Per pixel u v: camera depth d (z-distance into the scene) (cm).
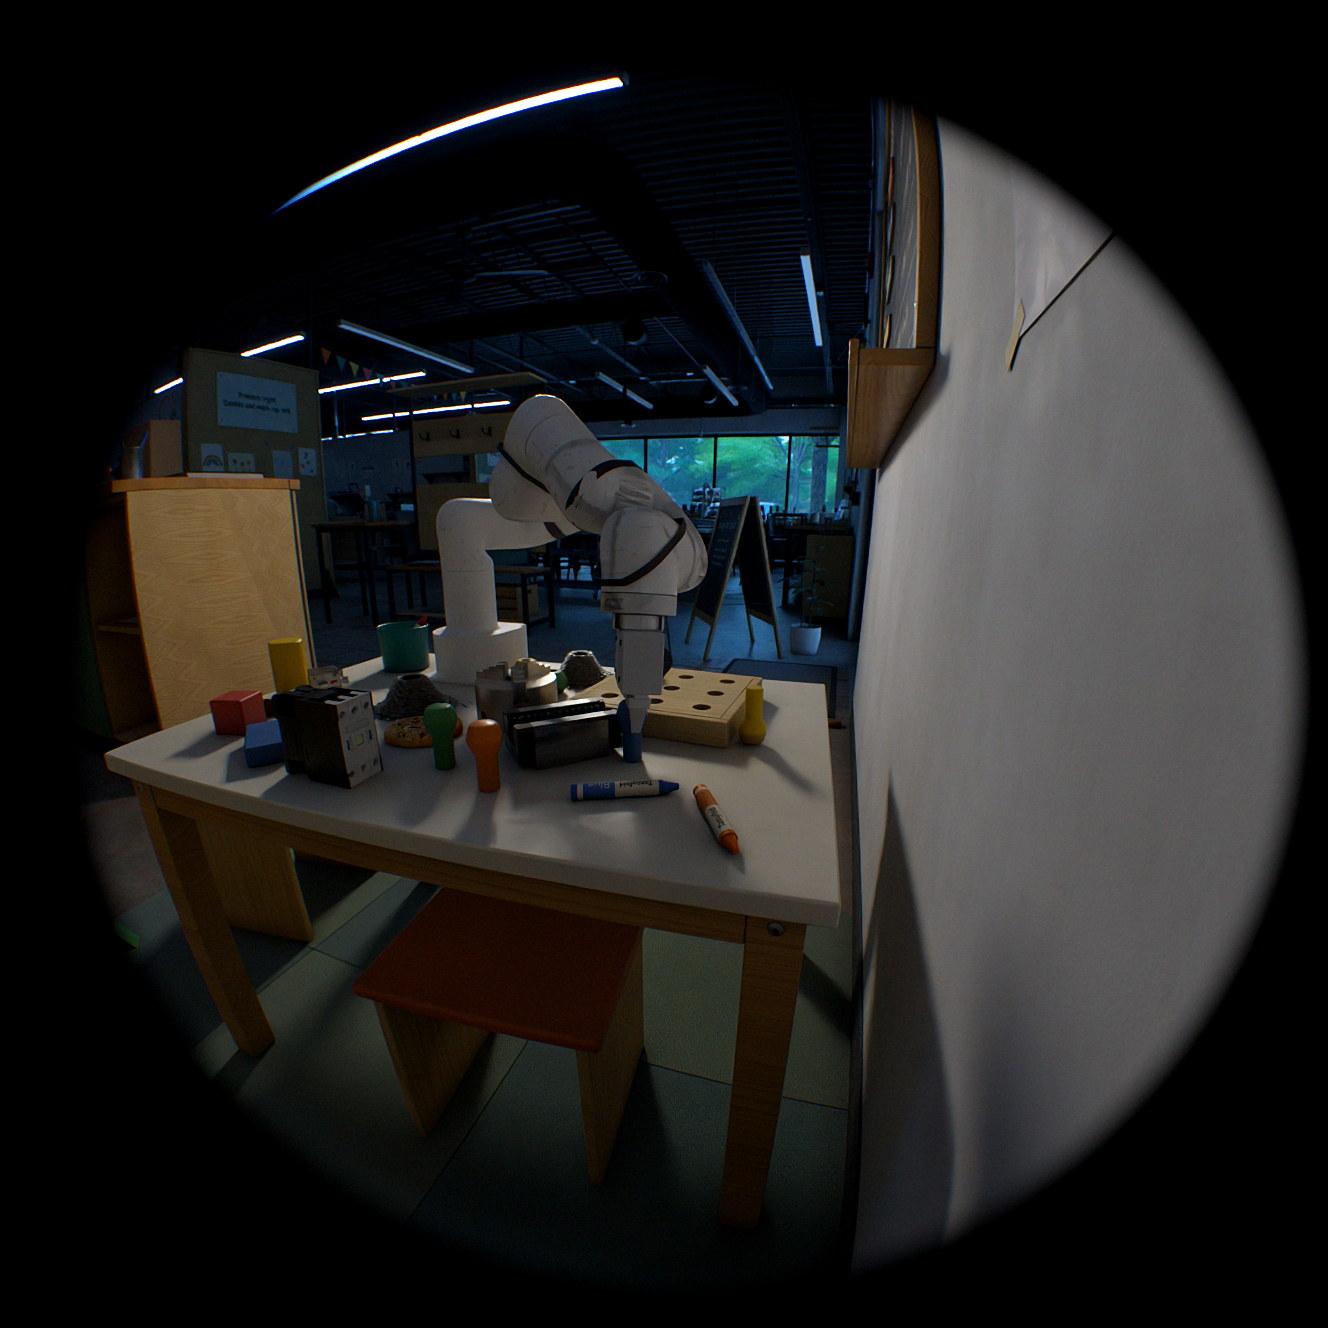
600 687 72.6
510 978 55.4
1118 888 15.8
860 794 128.1
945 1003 33.5
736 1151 48.1
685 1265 48.1
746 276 640.0
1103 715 18.3
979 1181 20.8
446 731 53.0
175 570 139.4
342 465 945.8
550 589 396.1
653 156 405.5
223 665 157.8
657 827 44.9
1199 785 12.4
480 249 481.7
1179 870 12.7
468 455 871.8
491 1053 74.6
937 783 45.8
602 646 346.7
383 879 113.0
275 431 483.0
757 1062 44.0
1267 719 10.0
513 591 369.9
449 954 58.2
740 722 62.5
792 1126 65.2
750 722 61.1
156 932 87.8
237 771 51.6
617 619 53.6
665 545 51.7
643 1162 60.4
